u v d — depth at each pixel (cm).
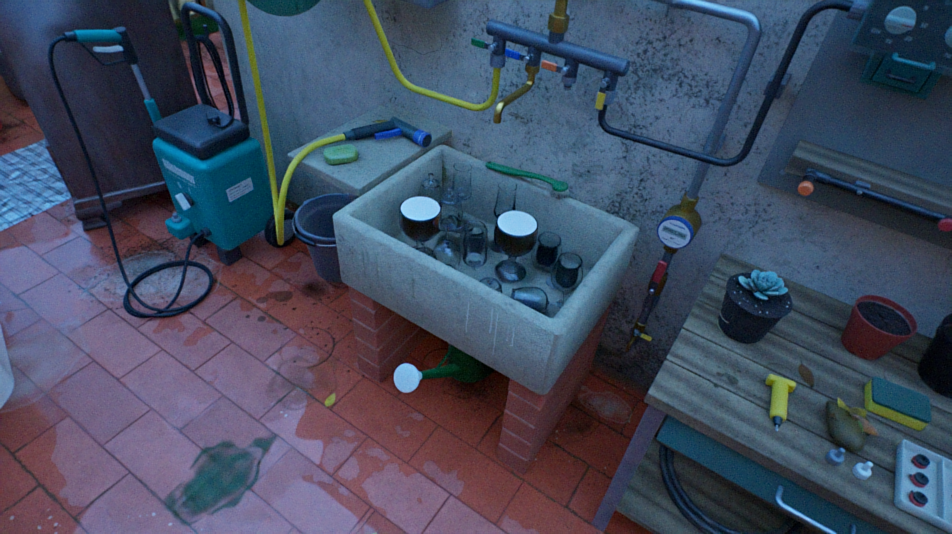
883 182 101.3
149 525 136.8
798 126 110.8
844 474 93.1
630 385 177.2
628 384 177.5
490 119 154.1
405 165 151.3
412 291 129.8
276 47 188.2
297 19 175.0
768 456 94.7
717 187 128.3
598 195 147.8
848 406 103.9
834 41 99.9
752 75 111.4
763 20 105.1
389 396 168.4
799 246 124.9
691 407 100.9
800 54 104.8
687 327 115.4
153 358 172.8
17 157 245.7
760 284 105.6
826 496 92.2
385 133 153.5
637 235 136.9
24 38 170.6
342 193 202.6
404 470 151.5
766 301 108.1
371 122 163.0
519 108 146.9
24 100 282.4
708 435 99.8
